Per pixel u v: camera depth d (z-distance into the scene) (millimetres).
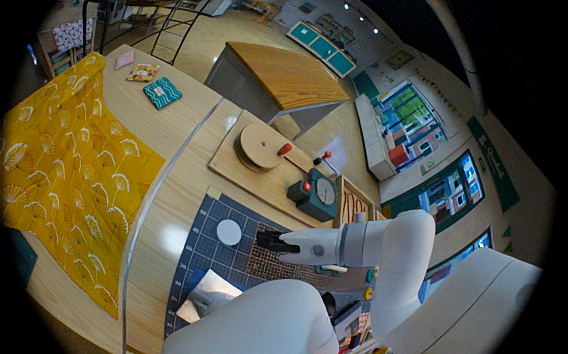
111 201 257
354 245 230
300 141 2431
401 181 3045
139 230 291
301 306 102
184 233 366
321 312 119
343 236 263
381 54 5845
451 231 1428
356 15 4570
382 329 79
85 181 192
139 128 378
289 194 569
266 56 1052
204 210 422
